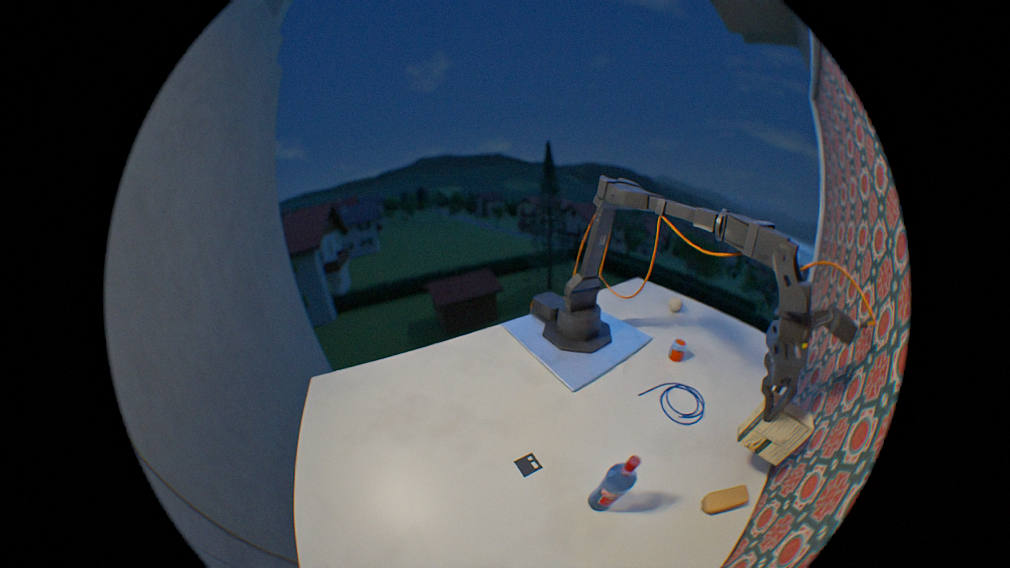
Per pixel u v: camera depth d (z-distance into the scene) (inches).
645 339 23.88
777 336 5.94
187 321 8.39
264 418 19.81
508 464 12.98
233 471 7.95
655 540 6.19
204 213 11.20
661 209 11.56
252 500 8.04
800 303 4.16
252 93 12.90
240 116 12.75
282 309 36.12
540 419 16.40
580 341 24.25
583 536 7.78
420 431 15.36
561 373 20.51
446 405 17.96
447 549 7.33
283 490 15.22
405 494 10.40
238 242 21.07
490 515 9.59
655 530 6.81
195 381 7.81
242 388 17.08
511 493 10.98
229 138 12.27
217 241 15.18
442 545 7.53
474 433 15.42
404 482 11.22
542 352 23.58
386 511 8.98
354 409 16.60
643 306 31.91
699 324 25.74
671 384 17.52
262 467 13.82
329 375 20.28
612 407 16.58
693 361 19.61
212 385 10.80
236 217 19.83
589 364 21.26
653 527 7.04
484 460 13.30
